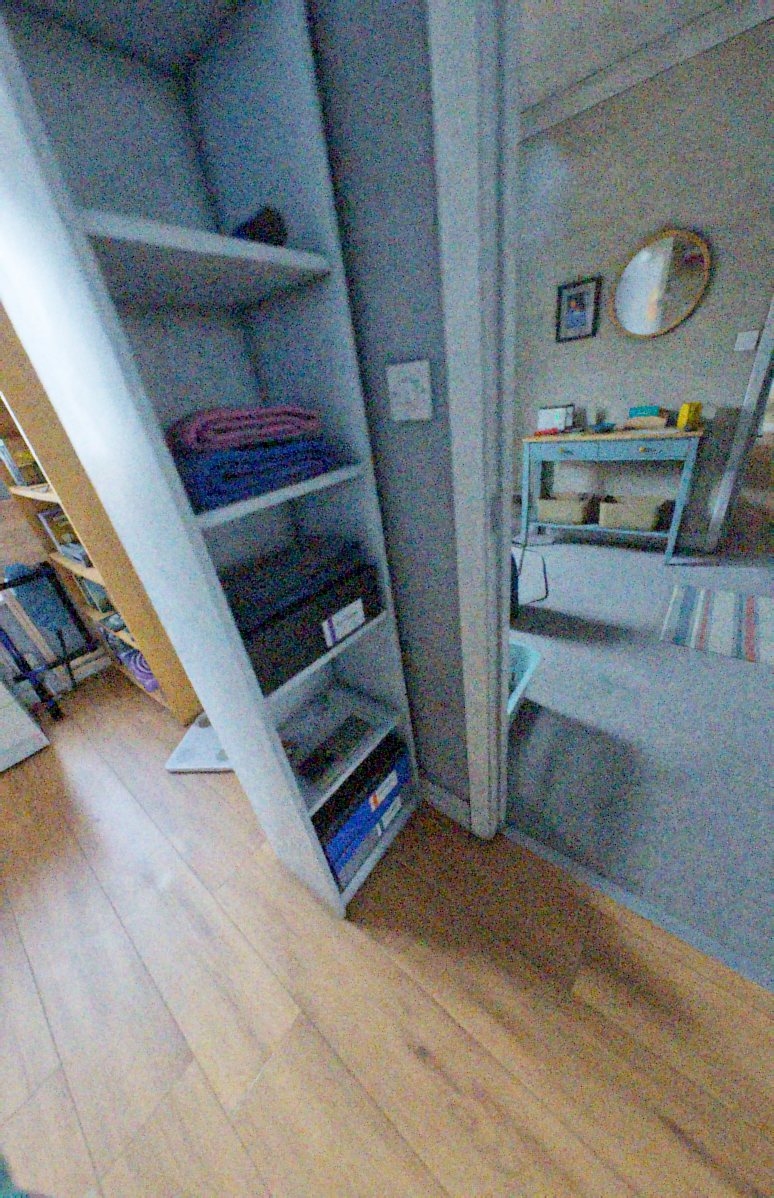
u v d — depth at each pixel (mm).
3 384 1095
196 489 539
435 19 428
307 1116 750
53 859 1269
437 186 497
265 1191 684
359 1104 755
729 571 2333
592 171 2128
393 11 457
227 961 977
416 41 457
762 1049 753
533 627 2076
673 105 1869
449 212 501
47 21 504
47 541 1830
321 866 901
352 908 1044
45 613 1884
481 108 448
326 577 758
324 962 951
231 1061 826
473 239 503
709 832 1099
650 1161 663
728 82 1751
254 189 627
